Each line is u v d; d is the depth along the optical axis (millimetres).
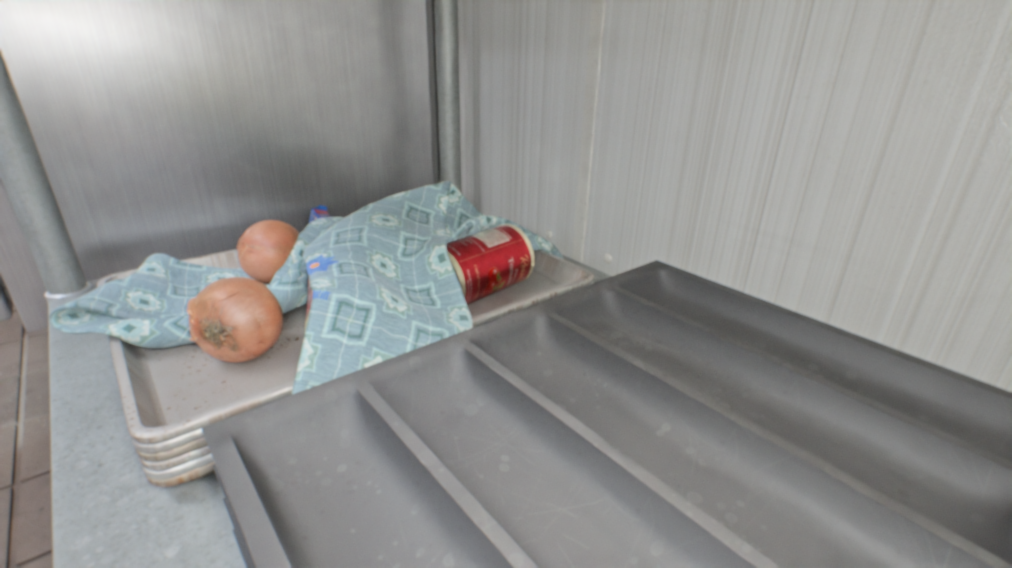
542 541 256
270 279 586
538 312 417
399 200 606
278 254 573
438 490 254
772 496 280
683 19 620
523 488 286
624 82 708
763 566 216
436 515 257
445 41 872
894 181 498
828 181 543
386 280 496
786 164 571
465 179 1070
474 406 345
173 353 474
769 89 565
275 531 230
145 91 737
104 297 488
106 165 738
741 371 374
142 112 743
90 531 351
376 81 942
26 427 787
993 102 431
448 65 888
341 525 262
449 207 677
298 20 828
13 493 678
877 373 377
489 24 891
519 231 591
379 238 533
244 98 818
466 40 951
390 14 916
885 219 512
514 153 927
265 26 802
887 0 467
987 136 439
